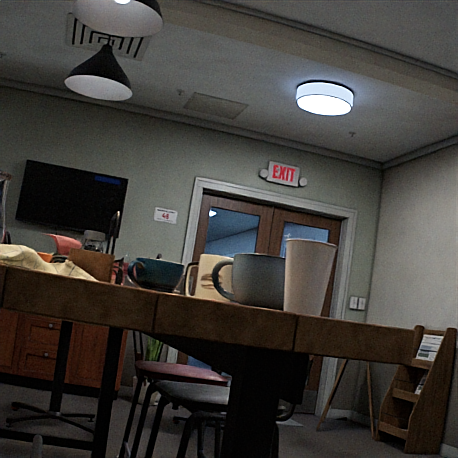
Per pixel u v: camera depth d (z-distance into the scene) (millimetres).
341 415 6244
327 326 705
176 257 5952
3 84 5627
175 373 2534
